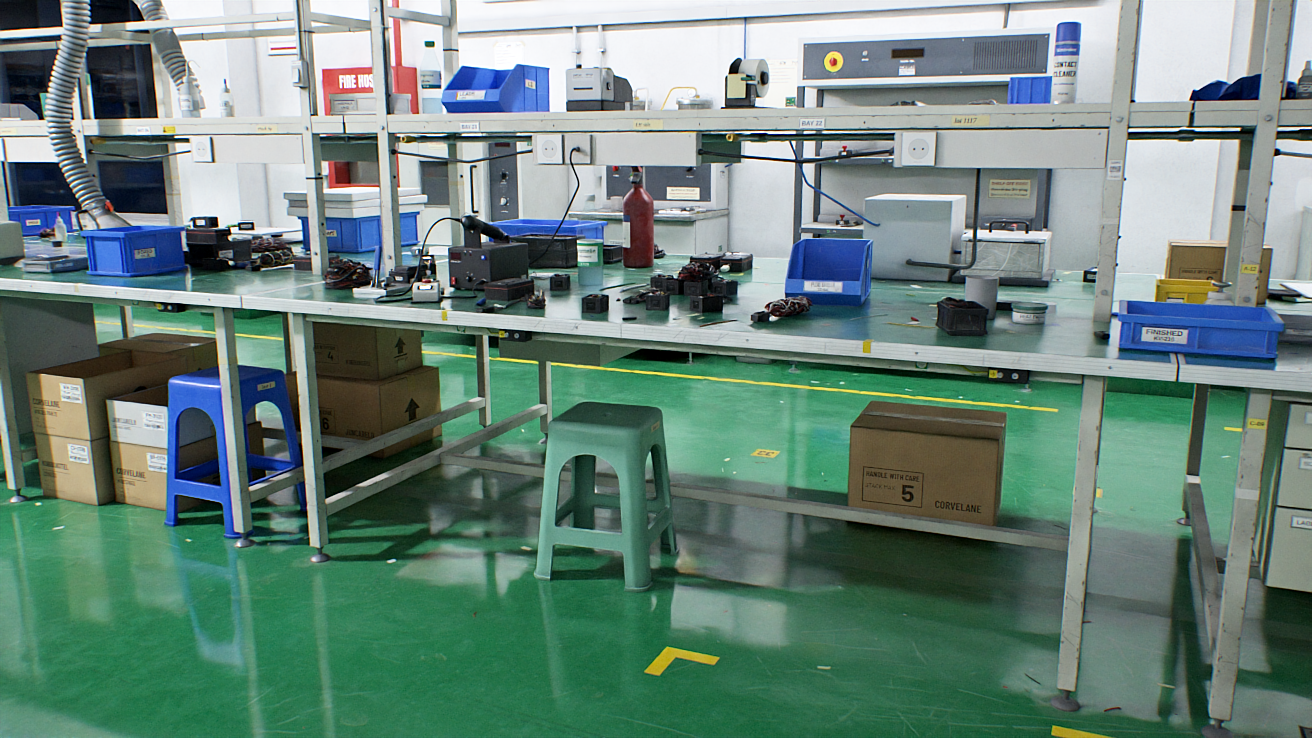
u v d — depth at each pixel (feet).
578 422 9.657
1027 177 17.766
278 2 23.540
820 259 10.056
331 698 7.806
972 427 11.045
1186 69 15.884
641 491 9.579
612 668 8.234
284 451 14.050
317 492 10.199
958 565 10.201
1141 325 7.105
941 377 18.279
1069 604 7.456
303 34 10.887
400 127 10.640
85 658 8.426
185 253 12.570
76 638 8.767
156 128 11.987
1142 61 16.100
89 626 8.984
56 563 10.334
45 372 12.195
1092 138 8.080
